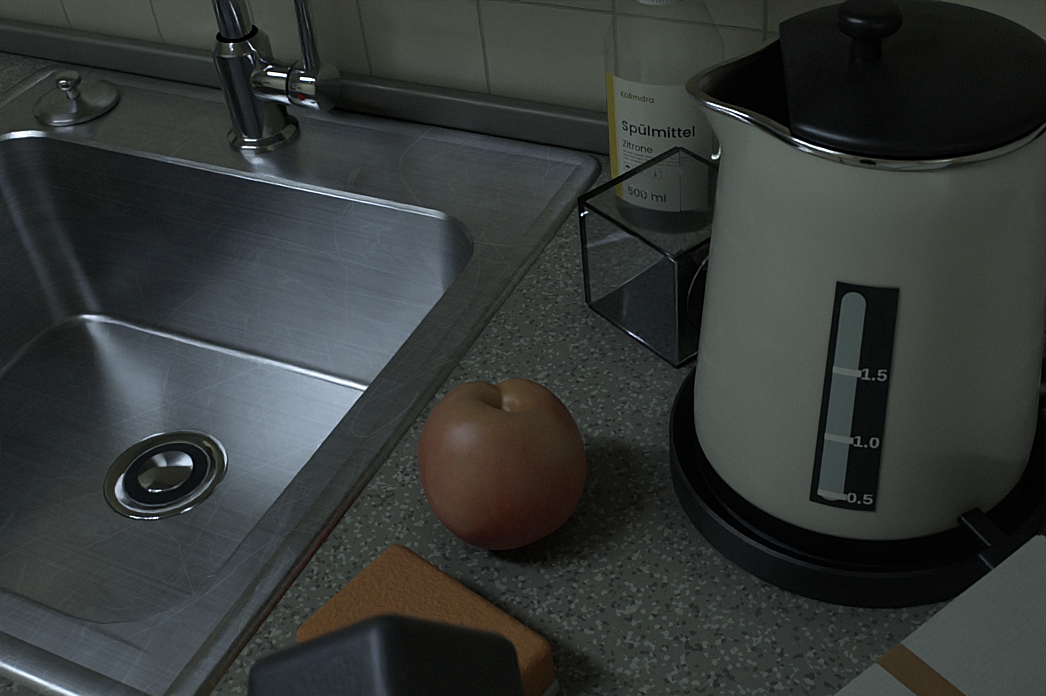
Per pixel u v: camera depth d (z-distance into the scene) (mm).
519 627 503
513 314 717
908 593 527
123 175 925
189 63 964
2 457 918
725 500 563
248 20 841
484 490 533
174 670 544
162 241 950
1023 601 409
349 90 906
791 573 536
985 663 394
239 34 840
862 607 537
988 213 436
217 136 909
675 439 595
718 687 513
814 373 484
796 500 524
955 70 443
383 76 902
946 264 444
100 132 931
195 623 563
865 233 441
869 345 466
